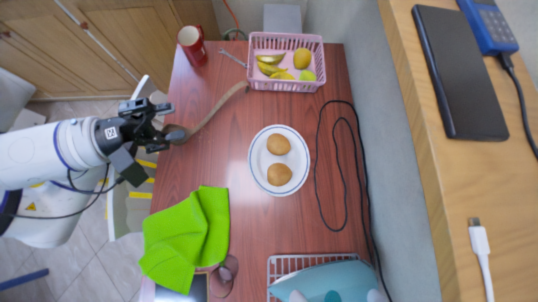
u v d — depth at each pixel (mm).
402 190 387
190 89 579
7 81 448
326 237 467
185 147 526
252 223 474
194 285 423
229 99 571
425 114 157
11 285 851
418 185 344
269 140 499
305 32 1304
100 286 1044
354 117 562
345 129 551
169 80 1137
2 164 246
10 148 251
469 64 163
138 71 1052
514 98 166
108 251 1100
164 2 667
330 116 561
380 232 461
